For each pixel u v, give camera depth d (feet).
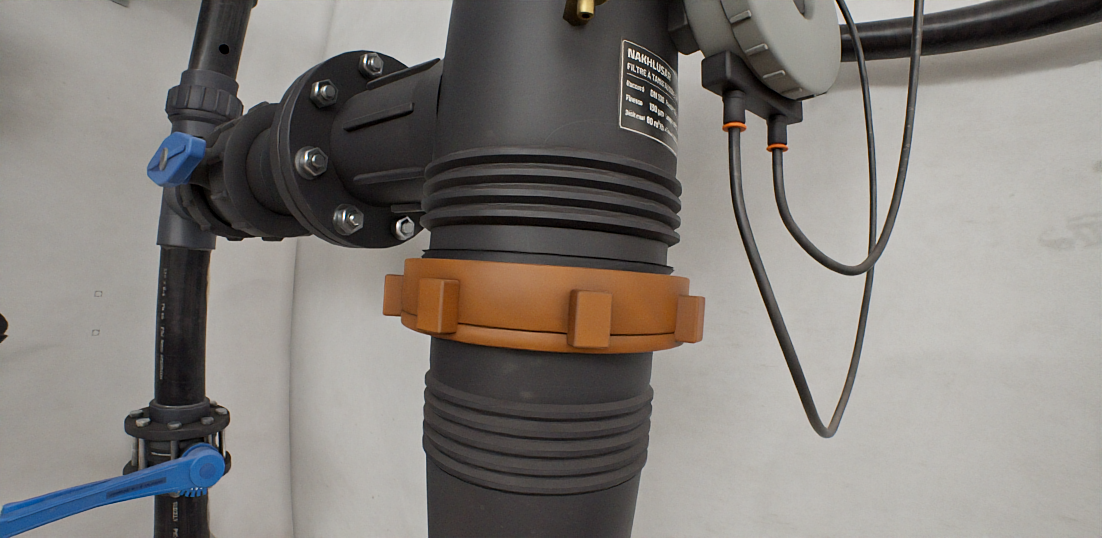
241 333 3.785
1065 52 1.411
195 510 2.715
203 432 2.656
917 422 1.591
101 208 2.788
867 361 1.725
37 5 2.507
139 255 3.022
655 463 2.208
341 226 1.425
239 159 1.753
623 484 0.951
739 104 0.914
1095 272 1.339
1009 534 1.407
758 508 1.914
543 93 0.862
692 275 2.181
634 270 0.908
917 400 1.599
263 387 3.966
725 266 2.097
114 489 2.056
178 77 3.156
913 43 1.099
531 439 0.871
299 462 4.066
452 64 0.989
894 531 1.592
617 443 0.918
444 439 0.953
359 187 1.420
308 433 3.973
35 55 2.497
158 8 2.976
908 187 1.669
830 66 0.942
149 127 3.015
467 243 0.913
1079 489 1.335
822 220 1.867
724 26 0.867
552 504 0.870
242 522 3.704
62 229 2.615
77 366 2.702
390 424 3.308
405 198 1.387
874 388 1.699
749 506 1.937
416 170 1.195
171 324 2.653
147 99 2.982
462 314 0.838
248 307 3.842
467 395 0.911
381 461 3.354
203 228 2.152
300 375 4.080
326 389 3.813
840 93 1.833
